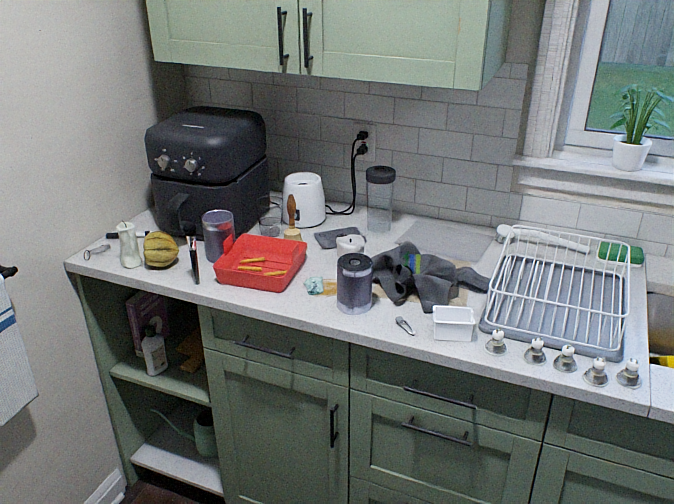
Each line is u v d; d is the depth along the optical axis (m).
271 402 1.629
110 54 1.674
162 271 1.597
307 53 1.401
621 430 1.243
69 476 1.840
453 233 1.772
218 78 1.937
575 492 1.363
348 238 1.606
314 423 1.600
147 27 1.789
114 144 1.753
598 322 1.383
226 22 1.492
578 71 1.599
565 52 1.523
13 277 1.515
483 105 1.650
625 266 1.602
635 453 1.246
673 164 1.603
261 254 1.664
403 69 1.366
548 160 1.638
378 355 1.396
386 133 1.798
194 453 2.087
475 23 1.263
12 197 1.468
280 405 1.620
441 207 1.837
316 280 1.530
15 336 1.461
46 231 1.583
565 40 1.501
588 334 1.266
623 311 1.409
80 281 1.701
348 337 1.373
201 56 1.555
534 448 1.342
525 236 1.753
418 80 1.364
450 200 1.815
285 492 1.788
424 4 1.293
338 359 1.451
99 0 1.603
